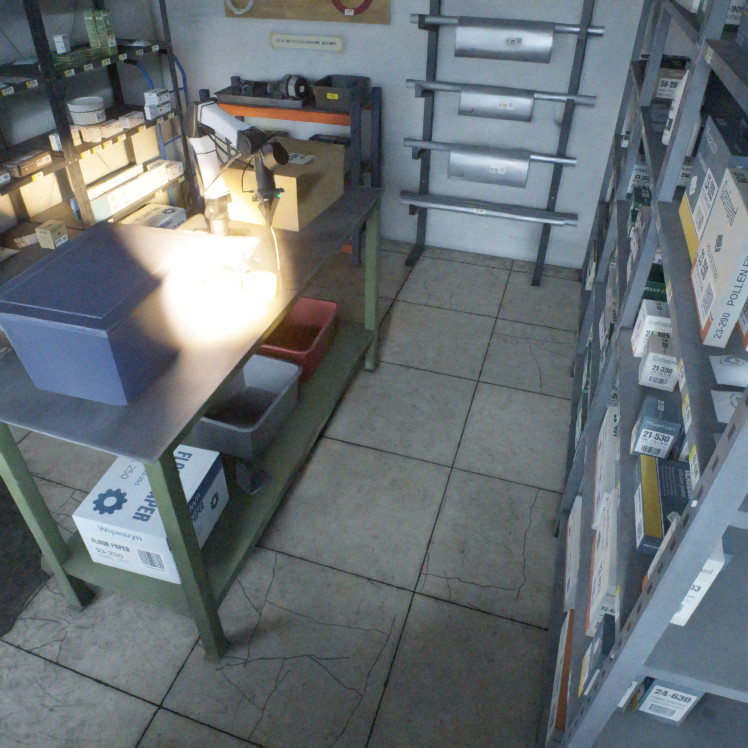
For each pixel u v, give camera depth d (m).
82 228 3.044
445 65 3.386
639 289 1.580
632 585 1.010
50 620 1.885
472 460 2.480
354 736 1.628
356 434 2.597
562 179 3.549
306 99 3.380
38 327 1.257
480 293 3.573
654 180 1.543
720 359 0.889
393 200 3.972
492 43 3.097
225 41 3.699
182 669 1.771
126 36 3.563
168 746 1.598
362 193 2.426
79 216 3.123
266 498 2.001
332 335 2.703
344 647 1.835
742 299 0.880
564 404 2.769
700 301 1.005
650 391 1.430
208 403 1.431
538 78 3.273
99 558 1.770
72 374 1.332
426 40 3.340
